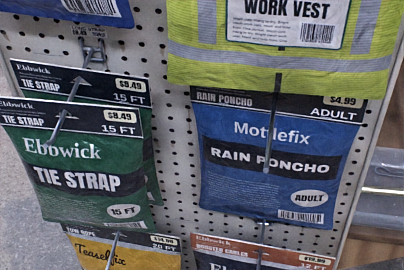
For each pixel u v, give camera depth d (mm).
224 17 485
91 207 728
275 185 735
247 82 557
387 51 502
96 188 695
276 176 719
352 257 1105
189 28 505
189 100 728
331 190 730
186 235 994
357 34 479
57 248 1547
